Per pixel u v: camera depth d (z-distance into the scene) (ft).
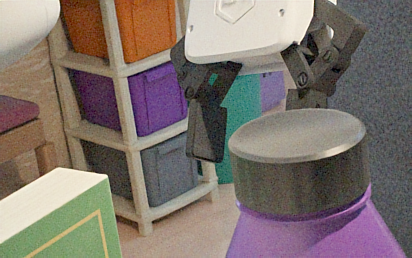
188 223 8.993
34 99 9.051
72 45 9.213
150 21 8.525
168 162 8.895
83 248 1.488
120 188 9.165
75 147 9.196
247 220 1.288
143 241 8.800
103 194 1.510
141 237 8.871
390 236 1.309
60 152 9.318
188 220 9.045
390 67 3.595
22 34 1.908
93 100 8.997
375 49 3.623
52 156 7.890
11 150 7.678
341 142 1.230
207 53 2.482
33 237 1.409
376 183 3.780
